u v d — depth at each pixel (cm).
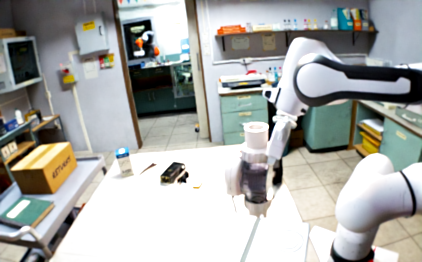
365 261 51.2
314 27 246.8
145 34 459.7
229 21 263.3
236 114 234.4
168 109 452.4
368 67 34.9
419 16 167.3
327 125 237.9
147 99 445.5
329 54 48.3
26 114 263.5
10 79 215.1
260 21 262.7
